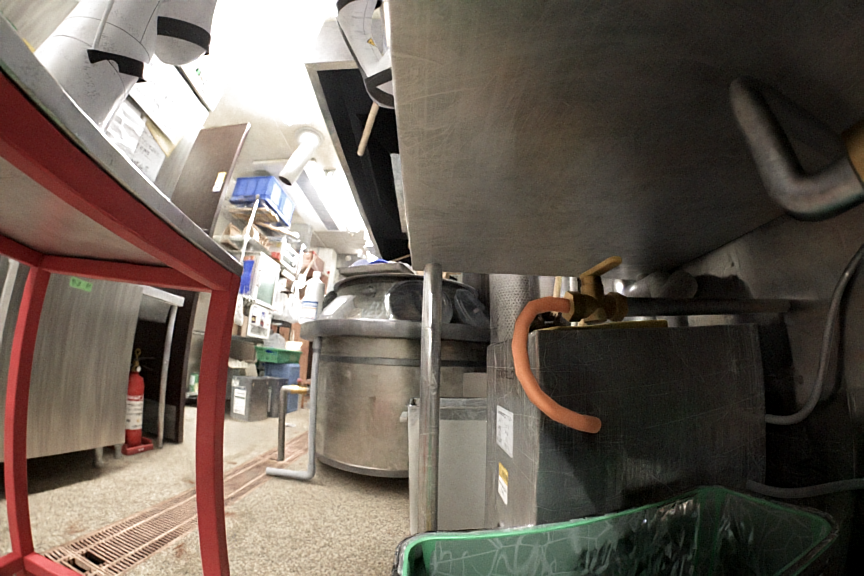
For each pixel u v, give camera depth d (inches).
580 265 22.98
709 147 8.88
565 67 6.97
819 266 10.02
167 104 35.19
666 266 22.46
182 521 22.31
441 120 9.33
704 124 7.89
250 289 99.30
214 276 10.35
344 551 24.86
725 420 11.19
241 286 94.12
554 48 6.44
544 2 5.25
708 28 4.77
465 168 11.89
